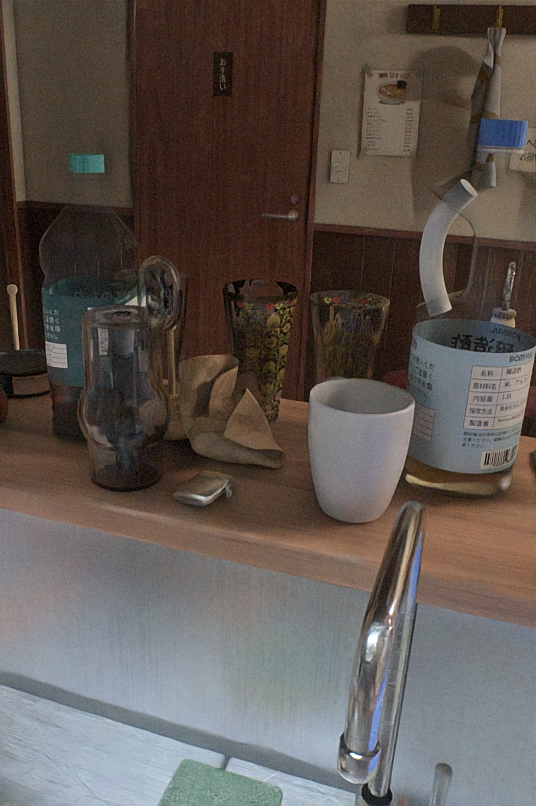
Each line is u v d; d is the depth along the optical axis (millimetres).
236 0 2640
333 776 646
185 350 3216
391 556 343
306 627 597
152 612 646
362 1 2509
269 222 2894
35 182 3166
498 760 582
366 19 2525
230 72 2737
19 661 729
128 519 592
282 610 599
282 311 711
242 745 669
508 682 554
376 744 304
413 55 2518
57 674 717
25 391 804
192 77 2790
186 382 690
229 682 646
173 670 663
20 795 612
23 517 657
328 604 582
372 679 291
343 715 617
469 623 547
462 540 566
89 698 714
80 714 701
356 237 2804
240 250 2973
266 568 565
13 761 645
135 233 3091
